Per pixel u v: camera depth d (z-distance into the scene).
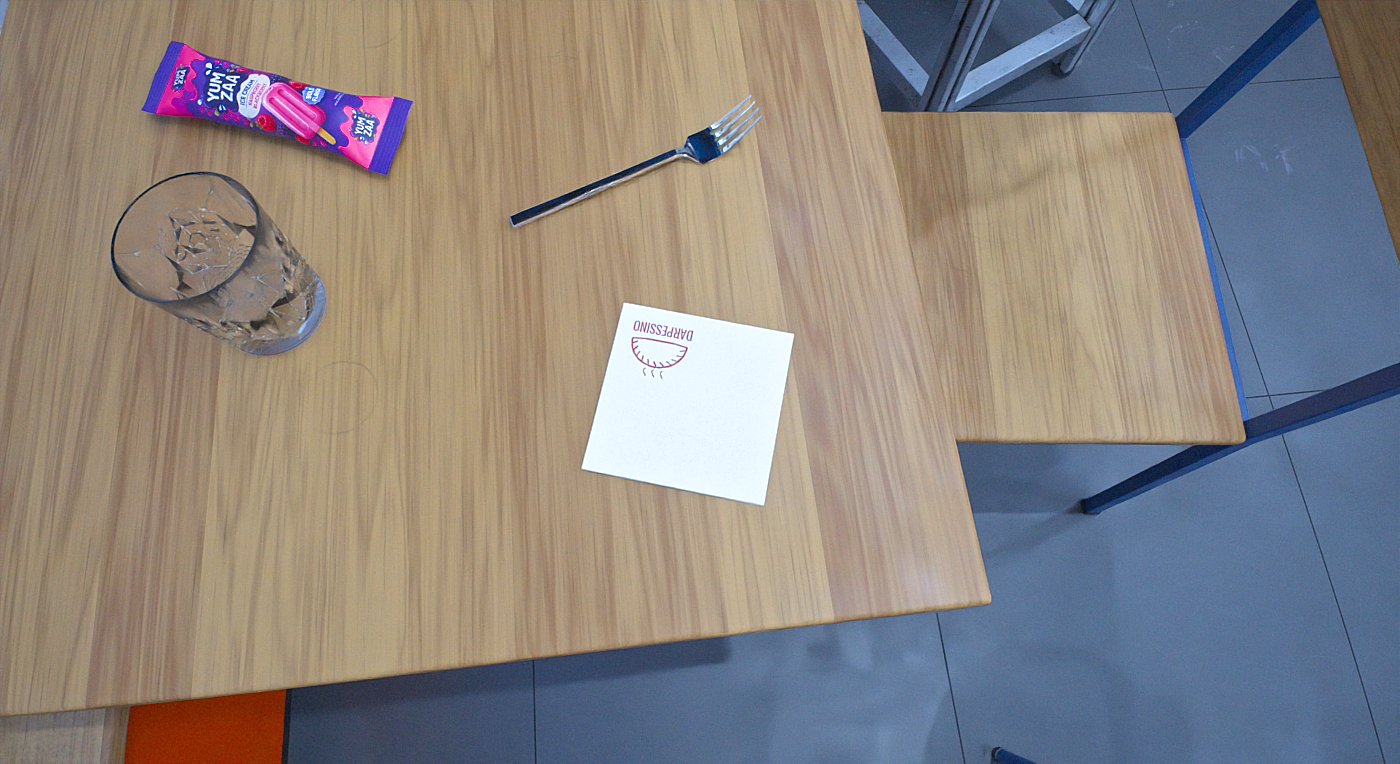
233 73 0.589
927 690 1.160
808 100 0.615
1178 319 0.852
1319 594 1.197
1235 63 0.852
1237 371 0.852
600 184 0.583
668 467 0.518
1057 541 1.228
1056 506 1.246
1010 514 1.243
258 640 0.488
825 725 1.147
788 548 0.503
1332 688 1.153
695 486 0.514
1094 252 0.880
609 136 0.606
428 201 0.589
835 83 0.620
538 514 0.512
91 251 0.579
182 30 0.644
